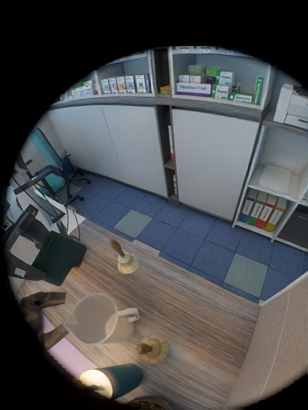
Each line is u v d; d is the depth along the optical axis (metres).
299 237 1.332
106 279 0.563
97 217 1.769
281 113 0.780
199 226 1.661
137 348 0.308
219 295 0.524
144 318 0.485
